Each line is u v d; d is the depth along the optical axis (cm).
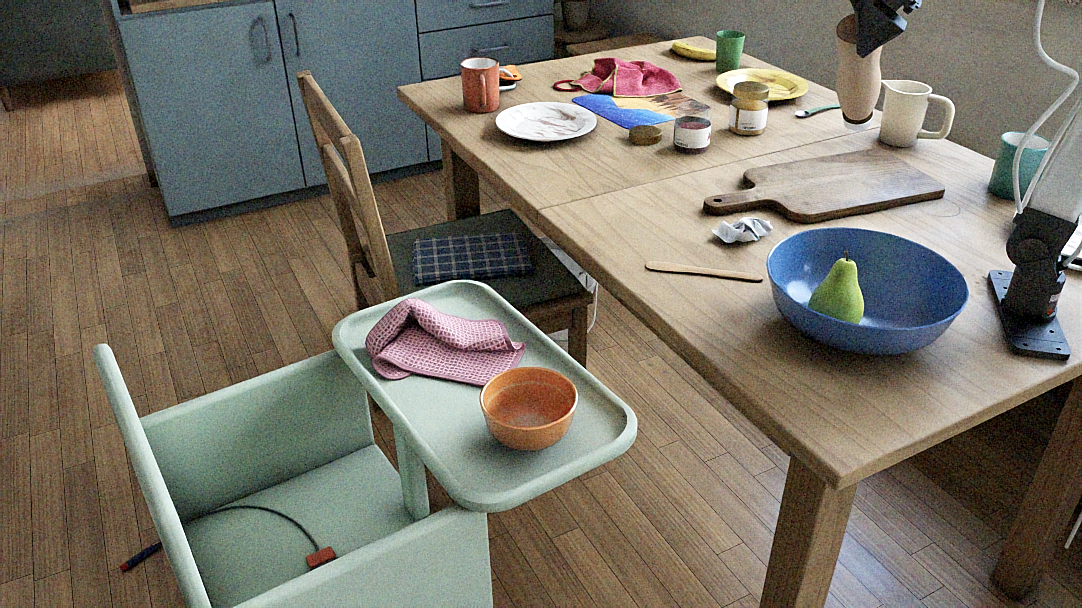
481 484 92.3
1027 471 193.6
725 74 192.0
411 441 96.8
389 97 302.4
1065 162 100.6
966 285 105.5
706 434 205.3
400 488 116.6
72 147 356.7
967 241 131.6
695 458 198.4
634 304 119.8
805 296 116.2
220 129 279.9
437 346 111.3
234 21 265.5
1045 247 104.8
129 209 307.4
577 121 171.6
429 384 106.8
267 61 276.4
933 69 225.4
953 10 215.1
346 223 183.8
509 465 94.7
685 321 113.6
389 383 107.0
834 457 91.8
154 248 283.0
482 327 116.2
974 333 110.9
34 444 202.9
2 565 172.2
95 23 389.3
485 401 96.2
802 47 266.1
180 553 74.4
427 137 317.4
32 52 382.7
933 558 173.1
